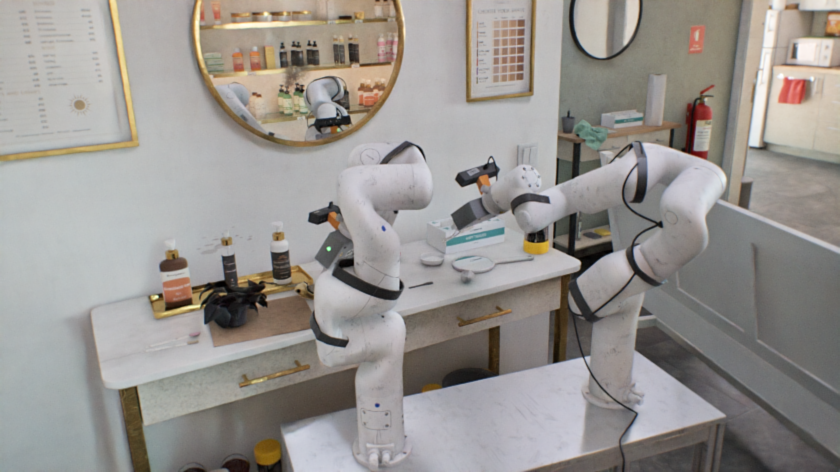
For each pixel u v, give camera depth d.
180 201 1.809
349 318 1.244
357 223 1.165
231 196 1.871
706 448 1.505
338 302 1.203
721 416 1.486
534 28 2.170
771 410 2.547
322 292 1.207
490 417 1.505
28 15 1.528
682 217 1.215
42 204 1.654
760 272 2.133
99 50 1.614
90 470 1.896
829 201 5.494
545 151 2.353
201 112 1.771
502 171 2.289
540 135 2.323
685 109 4.516
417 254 2.064
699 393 2.907
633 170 1.289
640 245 1.387
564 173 4.167
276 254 1.828
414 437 1.444
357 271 1.224
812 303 1.943
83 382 1.820
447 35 2.049
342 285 1.208
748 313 2.247
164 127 1.738
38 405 1.781
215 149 1.815
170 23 1.678
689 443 1.477
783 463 2.461
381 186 1.186
